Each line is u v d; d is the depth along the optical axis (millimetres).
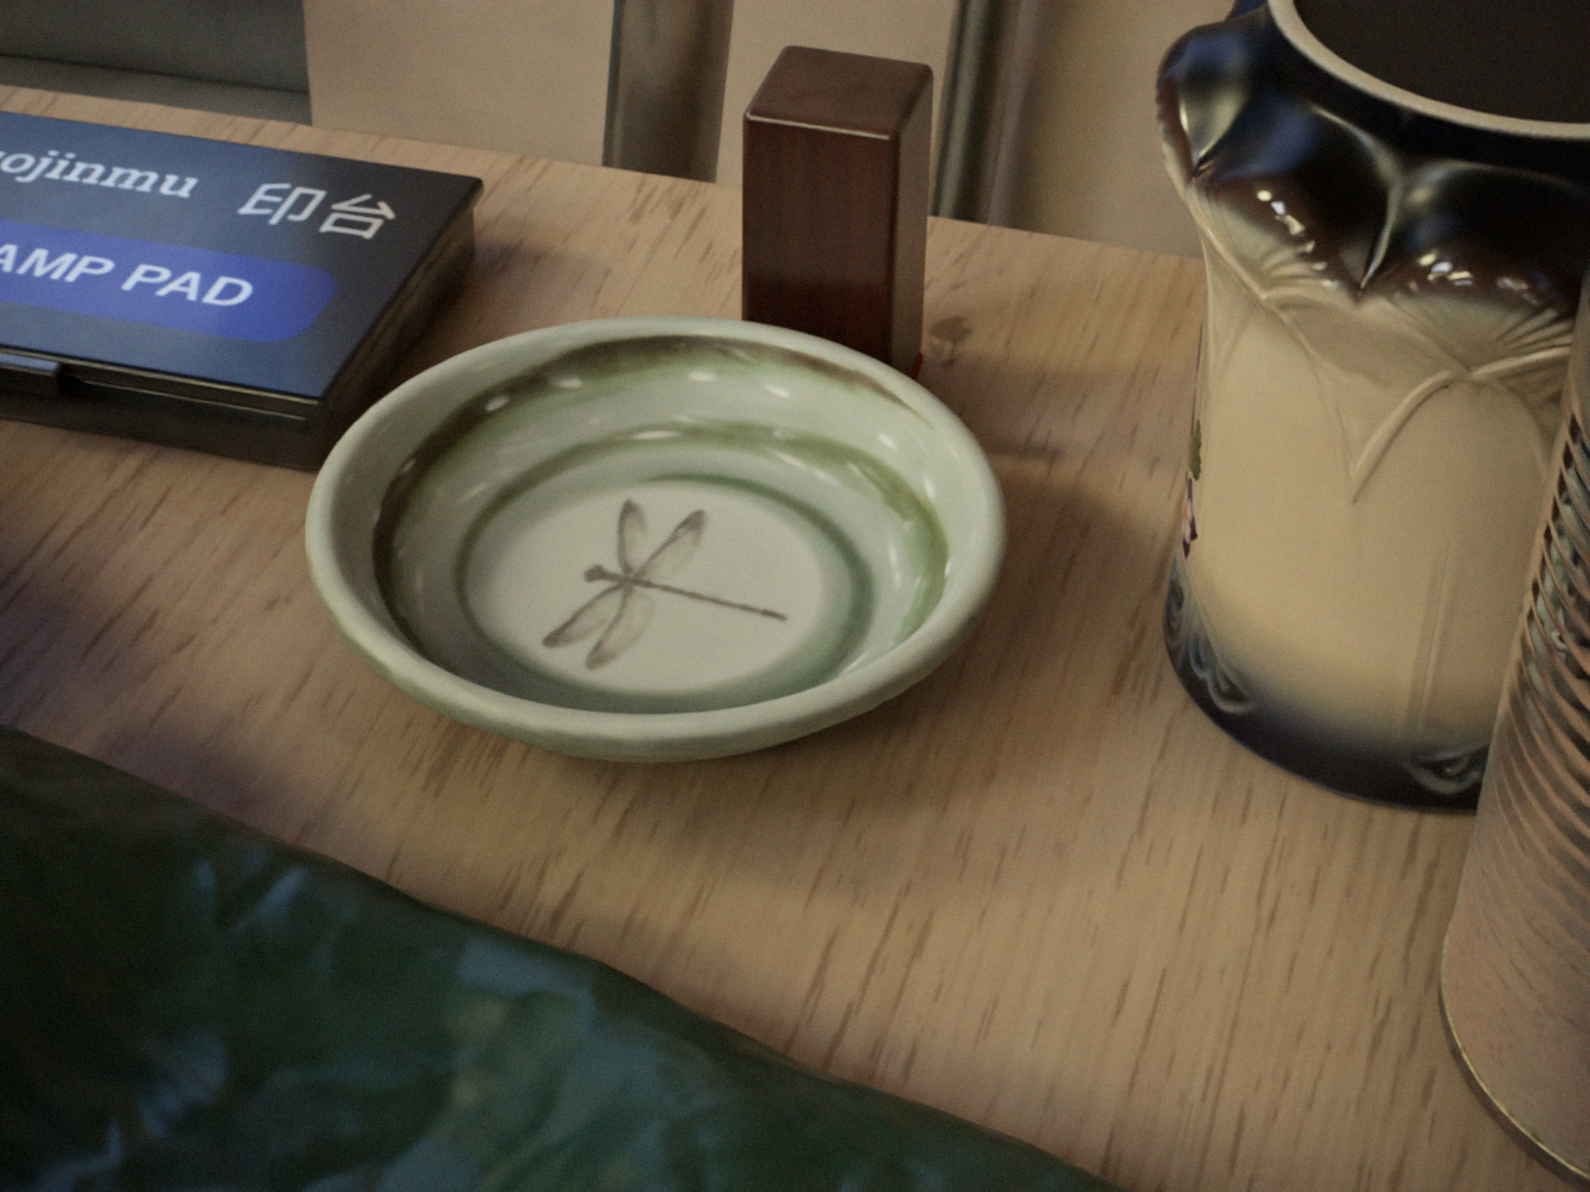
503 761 401
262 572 433
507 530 427
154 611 425
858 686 379
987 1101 354
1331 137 350
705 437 442
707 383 444
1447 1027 362
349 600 390
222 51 1162
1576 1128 340
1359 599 379
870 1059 360
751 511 432
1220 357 383
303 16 1142
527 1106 334
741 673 403
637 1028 337
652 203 517
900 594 413
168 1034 343
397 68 1067
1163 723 410
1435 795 393
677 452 440
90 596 427
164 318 458
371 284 466
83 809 358
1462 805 394
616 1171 318
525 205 515
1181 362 480
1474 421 358
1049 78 1001
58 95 546
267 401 443
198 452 456
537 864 385
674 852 388
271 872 360
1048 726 409
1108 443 462
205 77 1171
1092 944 376
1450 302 339
